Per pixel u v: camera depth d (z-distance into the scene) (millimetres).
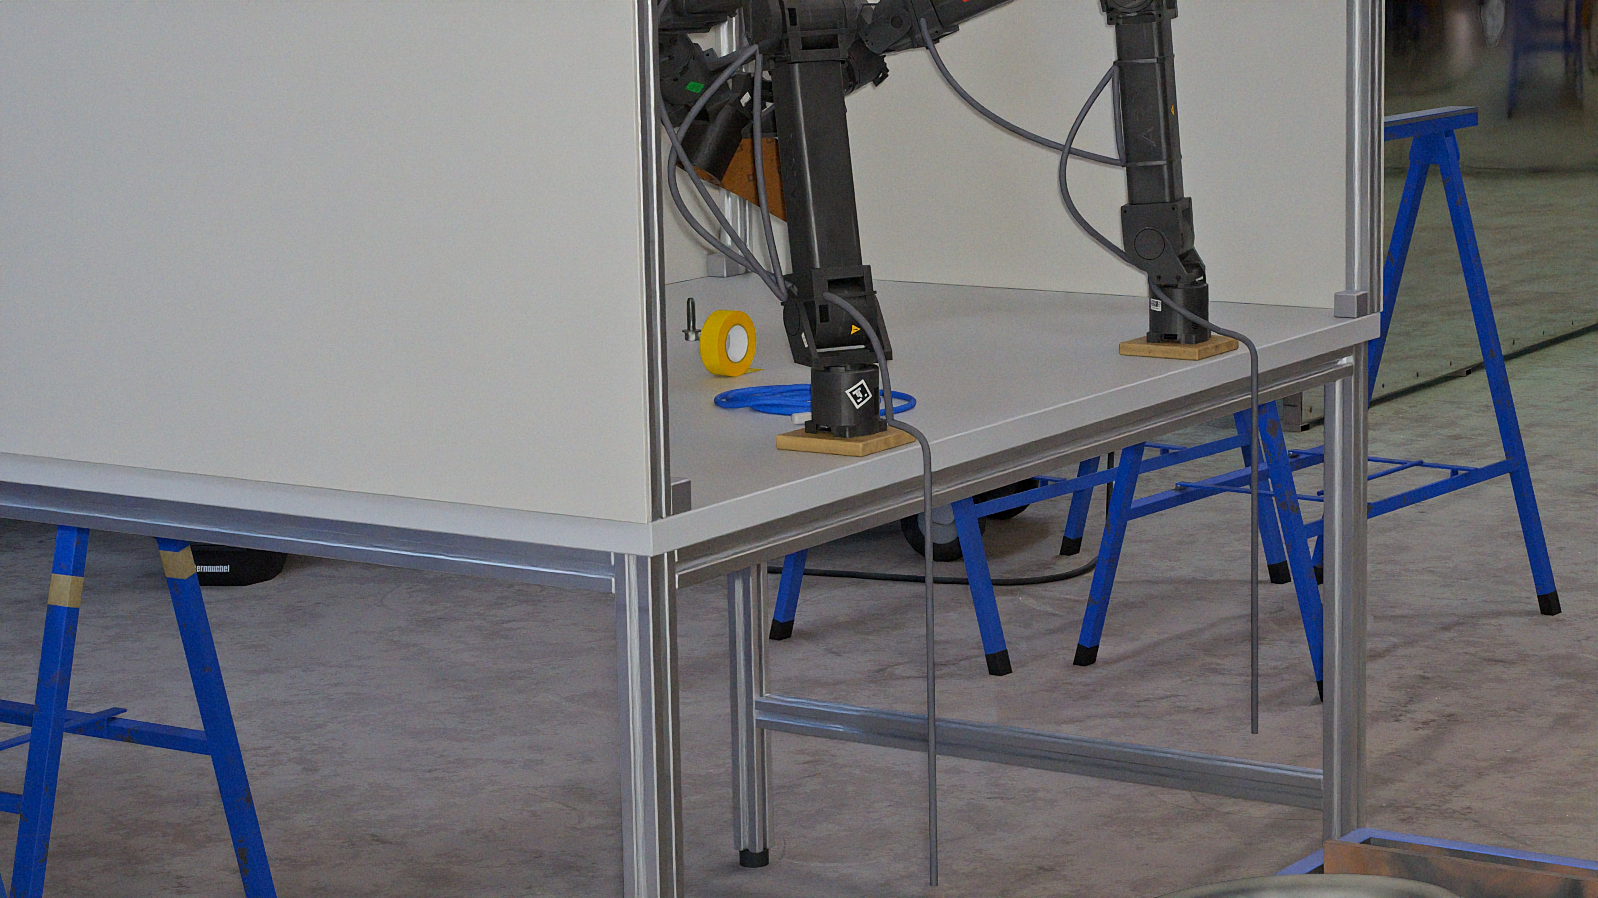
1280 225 4160
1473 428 7725
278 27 3126
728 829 4836
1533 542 5974
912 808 4917
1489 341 5969
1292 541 5432
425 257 3076
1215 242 4209
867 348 3337
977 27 4340
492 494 3075
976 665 5717
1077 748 4362
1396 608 6050
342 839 4828
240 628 6088
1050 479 5822
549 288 3008
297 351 3171
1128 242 3810
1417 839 1893
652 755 3044
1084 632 5685
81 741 5368
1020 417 3471
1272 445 5429
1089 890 4532
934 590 6264
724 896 4541
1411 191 6015
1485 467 5887
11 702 4541
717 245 3318
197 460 3257
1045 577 6300
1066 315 4134
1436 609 6036
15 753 5308
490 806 4972
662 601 3042
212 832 4875
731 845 4762
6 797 4114
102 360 3303
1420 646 5779
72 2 3255
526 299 3023
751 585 4592
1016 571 6402
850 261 3313
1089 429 3603
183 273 3231
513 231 3020
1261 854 4669
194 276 3225
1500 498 6962
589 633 5996
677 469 3233
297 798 5033
